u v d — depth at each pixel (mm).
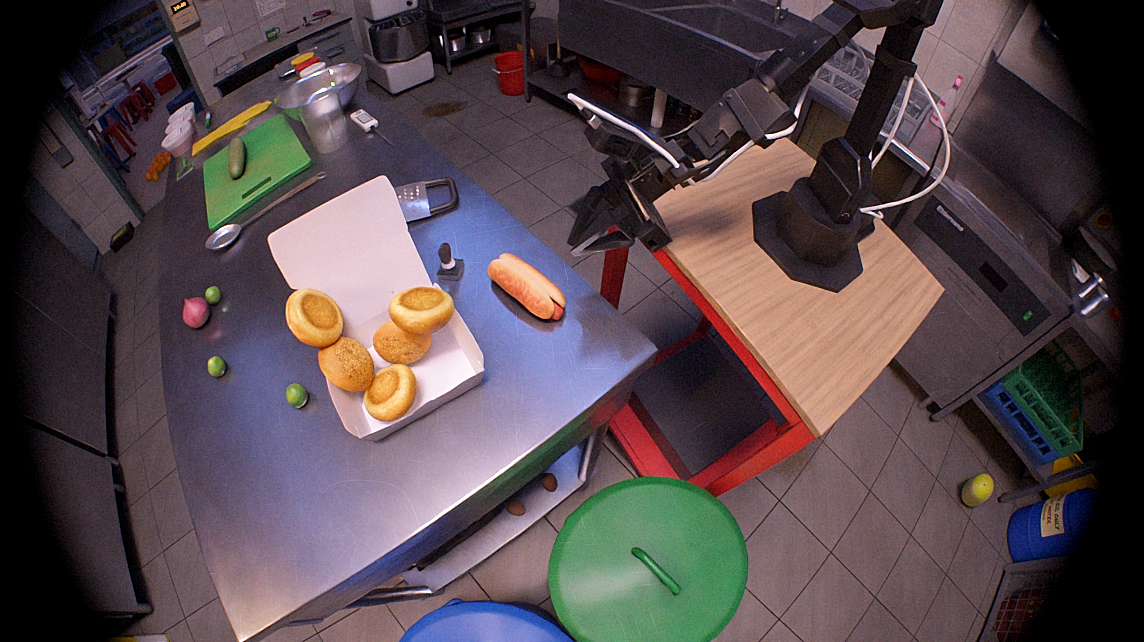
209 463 413
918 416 1350
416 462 446
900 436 1308
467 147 2236
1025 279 743
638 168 436
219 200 703
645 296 1673
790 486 1241
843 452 1294
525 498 1091
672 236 598
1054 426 804
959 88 1022
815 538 1126
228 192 716
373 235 458
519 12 2968
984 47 828
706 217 624
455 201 670
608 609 594
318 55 1169
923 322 1175
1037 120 753
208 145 894
